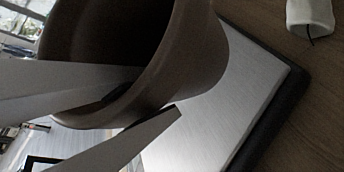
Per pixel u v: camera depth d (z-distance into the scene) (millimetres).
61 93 67
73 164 56
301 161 204
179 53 97
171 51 93
